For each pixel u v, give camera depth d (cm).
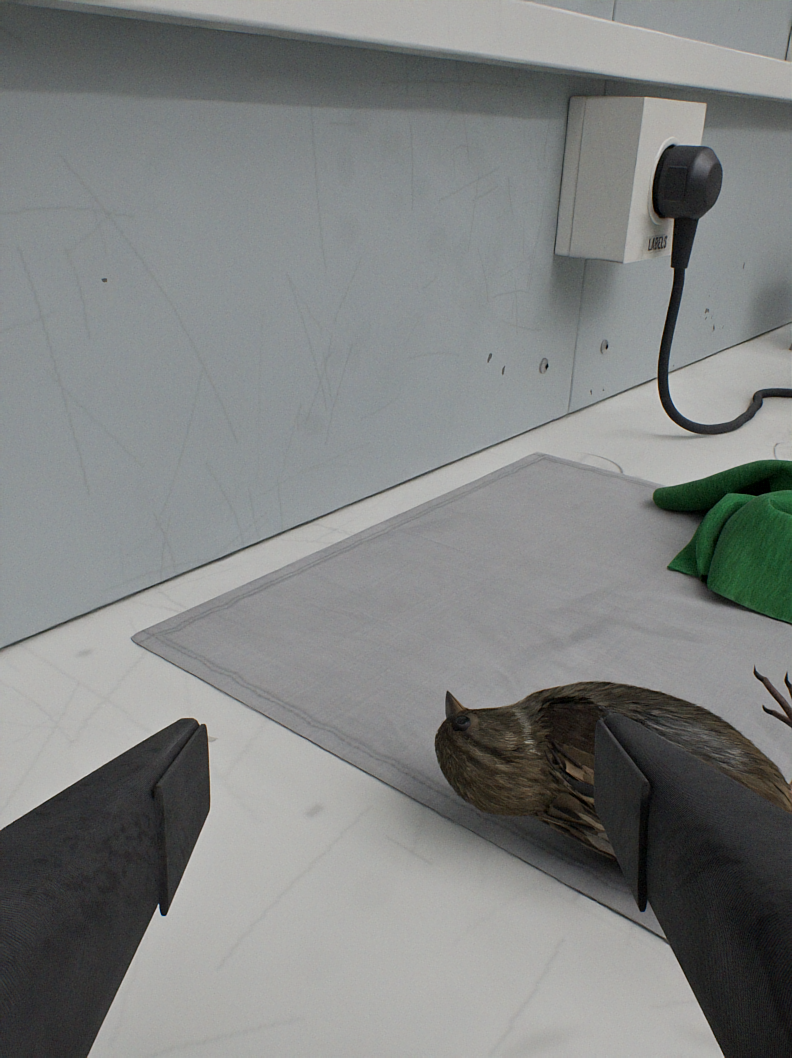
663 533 43.7
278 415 39.4
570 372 59.5
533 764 22.4
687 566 40.1
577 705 22.8
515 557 40.6
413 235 43.1
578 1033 19.4
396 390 45.5
